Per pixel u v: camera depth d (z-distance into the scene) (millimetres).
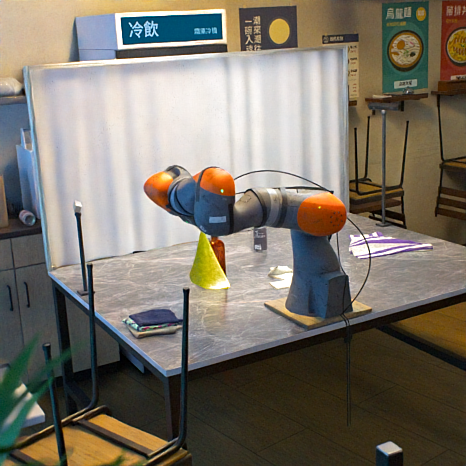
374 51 5209
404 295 2991
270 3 4740
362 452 3335
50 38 4123
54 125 3432
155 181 2854
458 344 4385
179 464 1889
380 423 3567
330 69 4108
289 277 3241
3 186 3765
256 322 2790
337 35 5031
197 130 3781
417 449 3338
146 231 3750
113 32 3688
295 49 3930
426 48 5426
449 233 5915
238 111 3882
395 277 3204
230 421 3650
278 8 4773
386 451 1273
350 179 5329
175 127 3724
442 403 3725
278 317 2827
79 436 2008
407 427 3521
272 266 3427
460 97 5685
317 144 4163
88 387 4070
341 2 4997
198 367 2489
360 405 3743
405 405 3722
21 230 3747
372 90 5267
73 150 3491
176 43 3817
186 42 3842
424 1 5332
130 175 3670
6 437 388
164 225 3785
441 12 5431
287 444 3427
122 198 3655
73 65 3381
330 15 4975
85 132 3511
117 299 3098
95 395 2132
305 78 4048
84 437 2002
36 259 3815
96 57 3952
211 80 3774
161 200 2863
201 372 2511
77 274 3445
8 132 4114
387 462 1268
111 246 3686
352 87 5176
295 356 4329
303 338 2697
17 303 3813
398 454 1274
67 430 2042
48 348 1545
